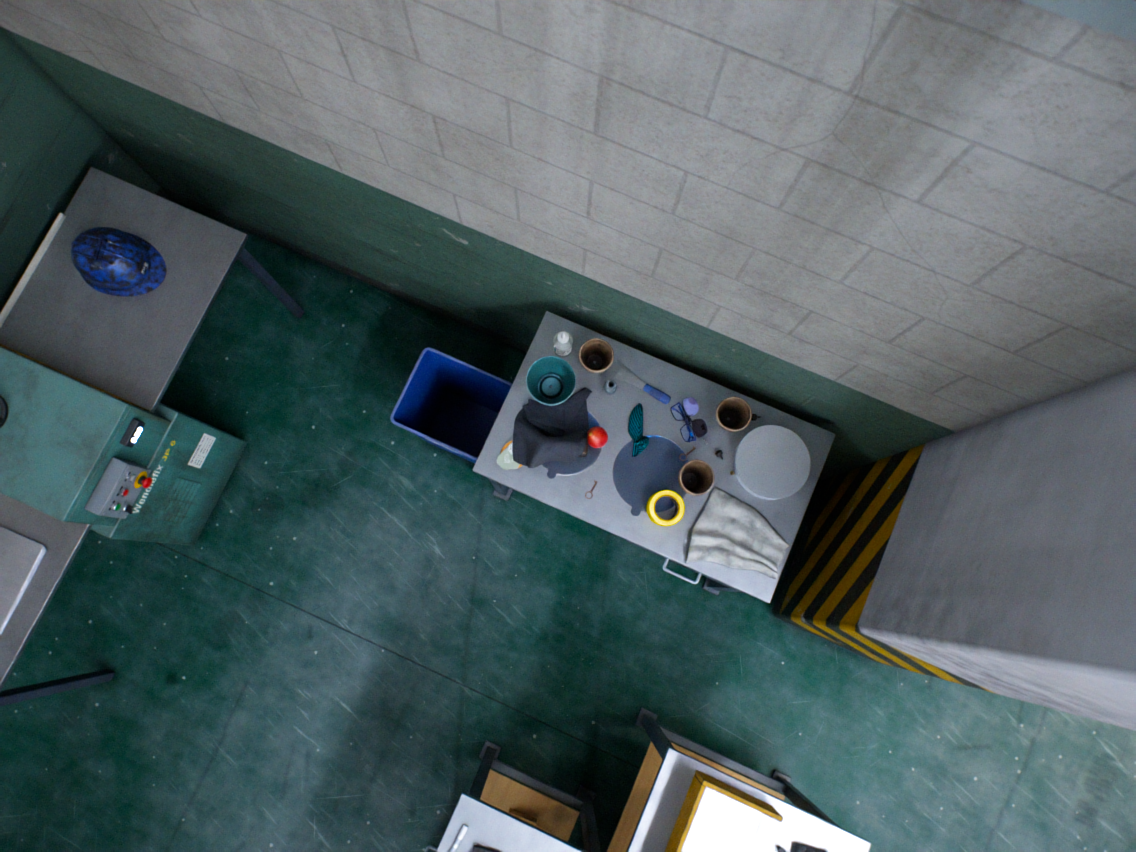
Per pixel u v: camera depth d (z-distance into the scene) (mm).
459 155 2073
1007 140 1230
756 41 1256
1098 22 956
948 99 1203
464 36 1574
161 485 3009
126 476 2655
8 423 2598
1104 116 1116
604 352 2765
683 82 1421
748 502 2720
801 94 1324
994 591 1824
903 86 1216
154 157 3297
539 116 1730
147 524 3033
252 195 3206
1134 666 1323
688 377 2794
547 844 2513
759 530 2683
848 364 2268
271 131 2476
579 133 1725
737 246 1897
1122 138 1139
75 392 2614
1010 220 1400
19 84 2807
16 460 2578
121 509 2710
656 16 1297
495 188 2167
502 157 1981
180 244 2938
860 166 1432
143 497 2923
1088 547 1567
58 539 2759
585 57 1473
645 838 2543
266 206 3268
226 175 3104
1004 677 2014
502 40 1533
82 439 2588
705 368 2827
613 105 1576
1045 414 1942
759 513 2703
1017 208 1364
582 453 2650
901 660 2813
